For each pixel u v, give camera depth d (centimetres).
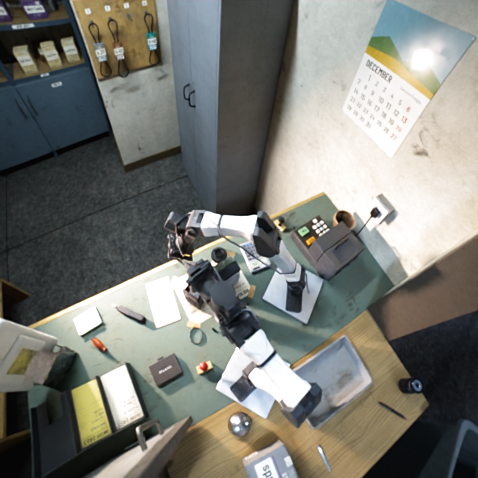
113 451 76.5
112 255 215.9
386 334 103.0
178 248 97.7
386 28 77.5
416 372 182.1
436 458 93.7
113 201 244.5
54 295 192.4
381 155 100.7
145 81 201.8
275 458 72.8
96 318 98.2
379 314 103.7
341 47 96.6
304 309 107.5
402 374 96.2
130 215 237.9
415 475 95.8
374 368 97.2
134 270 210.9
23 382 70.6
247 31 108.9
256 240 78.9
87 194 246.5
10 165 242.6
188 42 138.2
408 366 184.3
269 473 70.6
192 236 87.4
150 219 237.4
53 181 252.1
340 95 107.9
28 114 218.1
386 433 84.8
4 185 244.7
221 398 89.0
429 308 78.6
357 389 91.4
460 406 170.8
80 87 227.4
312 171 147.5
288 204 185.4
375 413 88.3
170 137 261.8
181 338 99.3
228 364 95.7
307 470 78.0
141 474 26.1
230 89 130.8
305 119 135.7
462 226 78.8
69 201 240.6
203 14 109.8
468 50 61.6
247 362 95.1
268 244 79.8
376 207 106.2
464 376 181.9
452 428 97.9
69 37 205.0
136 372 90.9
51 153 272.9
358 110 102.3
